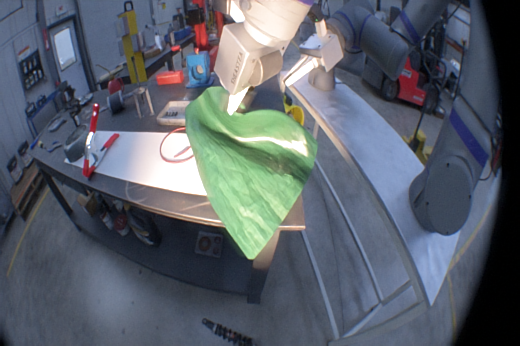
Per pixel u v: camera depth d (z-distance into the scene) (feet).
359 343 1.614
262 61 0.756
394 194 1.205
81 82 10.956
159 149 1.675
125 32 2.981
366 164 1.576
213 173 1.256
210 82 2.771
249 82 0.855
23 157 4.466
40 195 4.680
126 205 2.777
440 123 5.846
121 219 3.306
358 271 2.725
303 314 2.484
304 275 3.058
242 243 1.020
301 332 2.237
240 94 1.085
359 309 2.128
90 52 11.063
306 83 3.216
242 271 2.780
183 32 7.343
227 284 2.631
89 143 1.448
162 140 1.773
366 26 1.009
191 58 2.567
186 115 1.628
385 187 1.300
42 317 1.347
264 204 1.118
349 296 2.422
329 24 1.222
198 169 1.378
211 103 1.513
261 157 1.423
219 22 6.166
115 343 1.961
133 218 2.809
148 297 2.892
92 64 11.456
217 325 2.429
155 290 3.027
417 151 3.733
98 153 1.579
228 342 2.313
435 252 0.554
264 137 1.574
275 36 0.634
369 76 8.701
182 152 1.607
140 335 2.253
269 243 1.423
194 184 1.346
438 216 0.449
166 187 1.339
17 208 2.969
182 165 1.509
